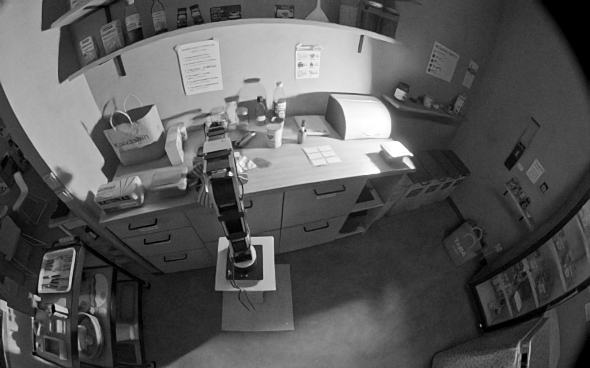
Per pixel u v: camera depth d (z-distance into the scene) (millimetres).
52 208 1876
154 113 829
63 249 682
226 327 1250
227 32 697
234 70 882
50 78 342
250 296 1110
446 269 1436
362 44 819
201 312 1316
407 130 1472
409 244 1628
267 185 843
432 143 1678
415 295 1333
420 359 991
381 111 1014
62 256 683
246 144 1015
